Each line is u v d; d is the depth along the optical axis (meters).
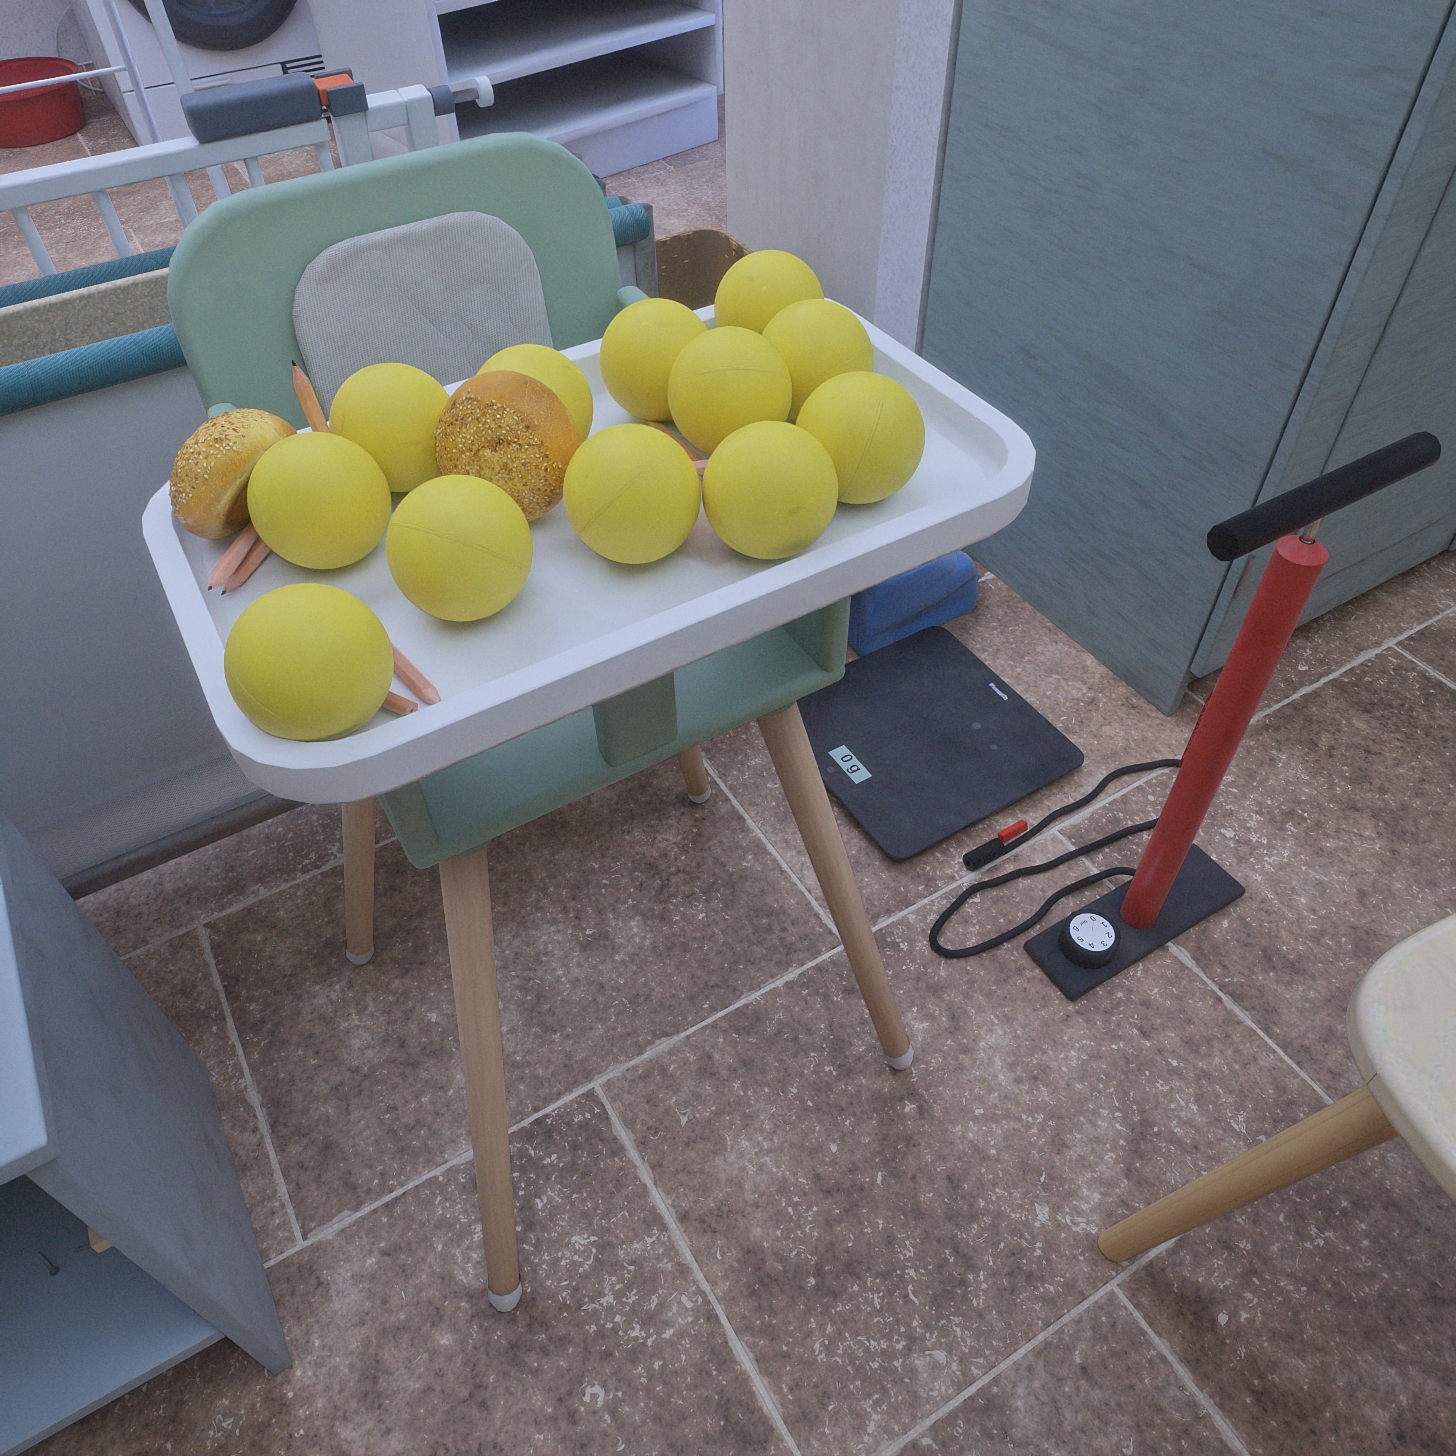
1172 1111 1.086
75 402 0.940
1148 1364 0.938
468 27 2.602
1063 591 1.526
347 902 1.113
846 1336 0.958
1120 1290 0.979
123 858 1.143
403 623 0.520
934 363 1.576
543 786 0.675
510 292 0.759
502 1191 0.882
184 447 0.522
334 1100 1.115
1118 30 1.115
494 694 0.458
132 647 1.008
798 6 1.589
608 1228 1.024
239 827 1.215
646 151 2.750
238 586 0.542
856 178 1.626
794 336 0.583
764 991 1.189
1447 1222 1.010
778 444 0.503
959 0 1.286
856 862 1.299
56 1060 0.706
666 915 1.255
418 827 0.626
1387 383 1.136
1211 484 1.235
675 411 0.569
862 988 1.020
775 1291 0.984
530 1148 1.077
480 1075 0.806
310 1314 0.980
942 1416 0.916
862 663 1.493
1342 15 0.927
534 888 1.285
